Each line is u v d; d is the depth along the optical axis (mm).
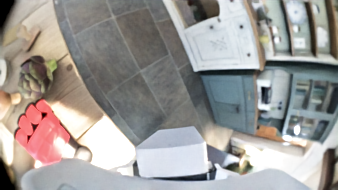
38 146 89
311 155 922
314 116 621
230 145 2673
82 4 574
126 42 941
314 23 332
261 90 1039
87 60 741
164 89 1271
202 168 89
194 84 1566
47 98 154
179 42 1332
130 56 988
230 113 1548
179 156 92
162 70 1228
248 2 603
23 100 96
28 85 78
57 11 424
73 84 202
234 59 1020
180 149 93
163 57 1219
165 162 92
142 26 1012
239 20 742
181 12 1157
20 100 88
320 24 318
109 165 268
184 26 1218
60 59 170
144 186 58
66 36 567
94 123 244
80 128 218
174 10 1114
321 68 481
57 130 140
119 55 920
